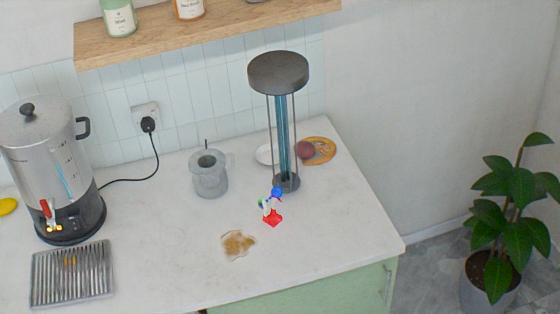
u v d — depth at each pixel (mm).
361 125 1924
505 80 1911
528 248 1504
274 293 1394
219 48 1699
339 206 1510
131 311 1364
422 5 1711
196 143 1869
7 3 1568
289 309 1441
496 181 1683
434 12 1729
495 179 1690
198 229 1559
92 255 1549
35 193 1497
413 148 2015
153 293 1400
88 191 1577
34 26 1611
